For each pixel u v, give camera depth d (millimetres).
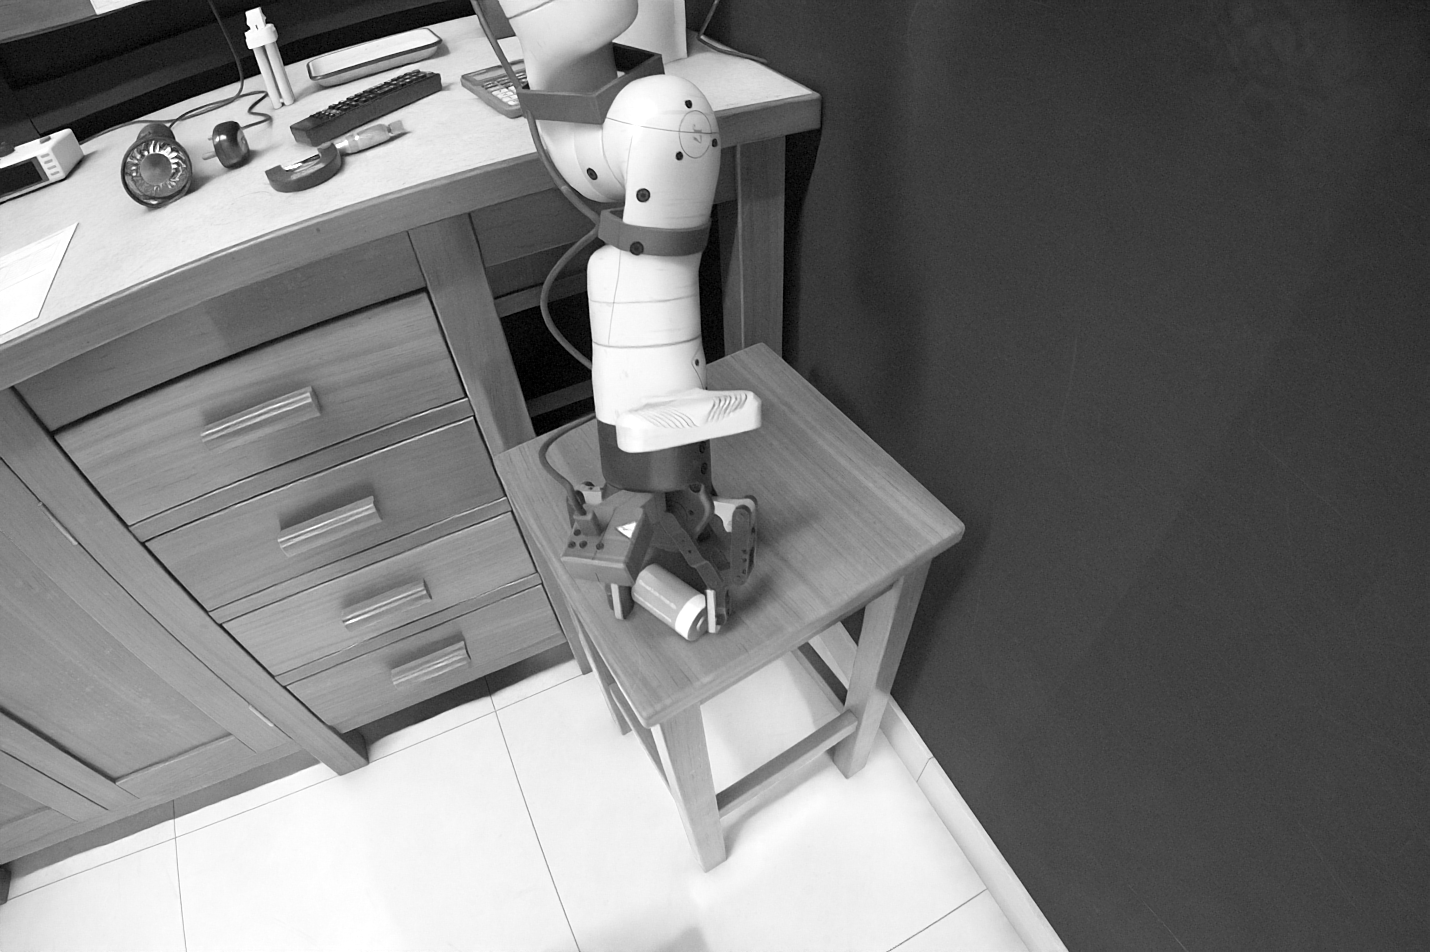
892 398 738
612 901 935
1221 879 502
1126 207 398
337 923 897
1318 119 271
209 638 743
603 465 469
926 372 665
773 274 790
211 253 480
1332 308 303
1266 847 448
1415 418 279
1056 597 602
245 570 713
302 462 666
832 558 587
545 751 1085
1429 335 260
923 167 555
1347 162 267
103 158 699
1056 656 630
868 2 527
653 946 895
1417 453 283
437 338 653
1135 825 594
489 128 603
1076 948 764
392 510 762
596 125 374
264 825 987
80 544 587
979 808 890
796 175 743
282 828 986
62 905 861
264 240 491
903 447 754
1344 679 358
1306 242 303
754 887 947
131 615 670
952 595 770
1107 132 388
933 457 707
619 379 429
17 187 640
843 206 685
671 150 367
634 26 673
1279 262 322
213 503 642
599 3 326
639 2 655
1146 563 490
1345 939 388
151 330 510
